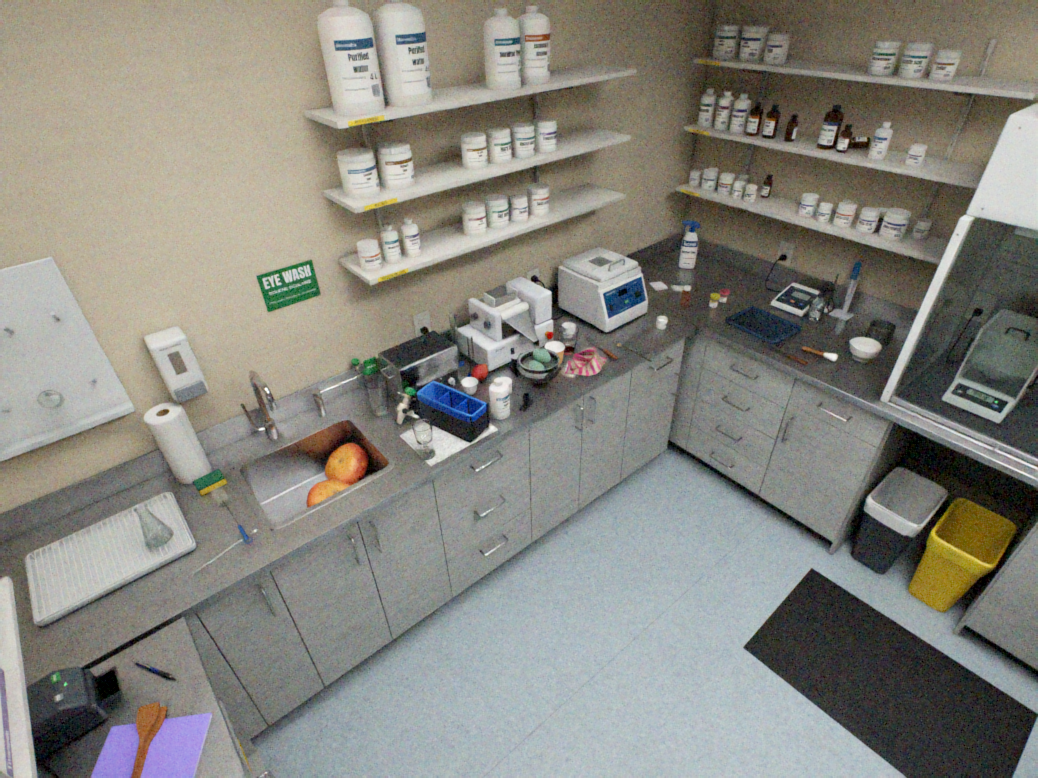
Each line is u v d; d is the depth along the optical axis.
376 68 1.711
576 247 2.945
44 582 1.702
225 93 1.679
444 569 2.393
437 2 1.949
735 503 3.061
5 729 0.979
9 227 1.507
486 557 2.559
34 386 1.693
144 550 1.787
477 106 2.222
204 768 1.297
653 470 3.274
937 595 2.489
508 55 1.948
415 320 2.489
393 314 2.408
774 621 2.504
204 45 1.597
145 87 1.556
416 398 2.202
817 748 2.109
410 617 2.391
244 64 1.677
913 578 2.563
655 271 3.290
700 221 3.360
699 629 2.493
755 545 2.840
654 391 2.865
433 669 2.383
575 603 2.610
